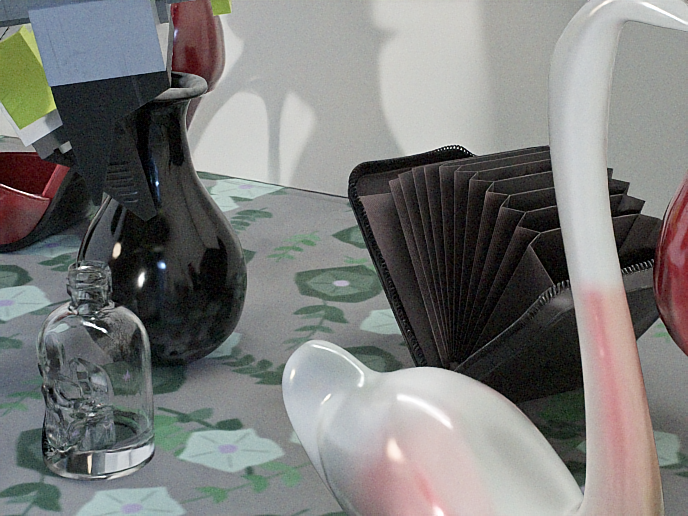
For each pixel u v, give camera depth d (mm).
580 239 527
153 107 745
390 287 762
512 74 936
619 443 538
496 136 953
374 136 993
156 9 537
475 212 708
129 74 540
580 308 534
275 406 748
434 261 741
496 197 693
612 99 911
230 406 748
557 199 529
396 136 986
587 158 519
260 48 1015
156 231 753
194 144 1061
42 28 529
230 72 1031
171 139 755
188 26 852
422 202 742
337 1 979
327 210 995
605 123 519
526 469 568
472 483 558
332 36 987
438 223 734
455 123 963
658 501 547
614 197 704
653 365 788
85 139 564
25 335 822
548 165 727
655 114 901
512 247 684
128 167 735
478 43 941
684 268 558
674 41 884
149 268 750
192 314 758
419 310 757
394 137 986
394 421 571
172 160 758
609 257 529
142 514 658
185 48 852
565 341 688
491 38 936
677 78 889
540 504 562
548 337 672
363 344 811
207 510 660
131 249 752
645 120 905
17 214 918
